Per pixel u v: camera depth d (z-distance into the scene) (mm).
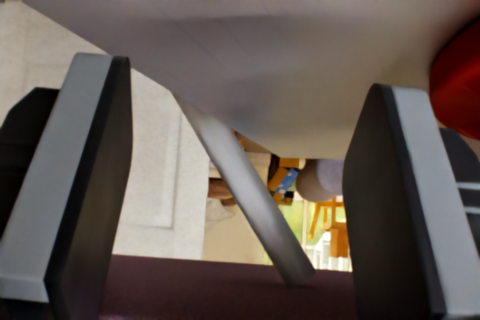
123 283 299
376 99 76
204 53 161
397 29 132
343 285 376
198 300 253
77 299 57
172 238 1952
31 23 2067
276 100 214
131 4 128
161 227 1966
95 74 69
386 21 128
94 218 62
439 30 131
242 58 164
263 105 224
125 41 155
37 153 59
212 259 5692
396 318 60
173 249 1946
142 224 1971
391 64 160
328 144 309
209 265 489
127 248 1949
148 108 2020
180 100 360
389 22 128
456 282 54
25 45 2056
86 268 60
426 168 64
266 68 172
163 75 188
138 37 151
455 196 62
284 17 130
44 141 60
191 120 359
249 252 5709
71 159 59
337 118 239
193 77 188
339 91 194
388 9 121
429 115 71
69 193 56
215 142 353
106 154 66
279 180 6014
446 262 55
